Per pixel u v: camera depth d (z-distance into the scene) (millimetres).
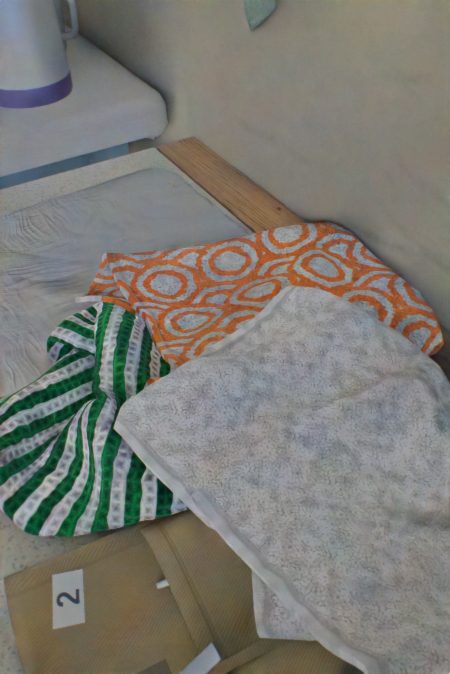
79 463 408
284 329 463
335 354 434
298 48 566
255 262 553
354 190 567
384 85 493
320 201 617
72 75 840
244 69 651
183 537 361
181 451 384
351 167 560
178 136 839
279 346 428
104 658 326
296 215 655
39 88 754
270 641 330
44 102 765
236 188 698
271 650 326
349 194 575
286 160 643
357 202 570
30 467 411
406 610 317
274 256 554
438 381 430
